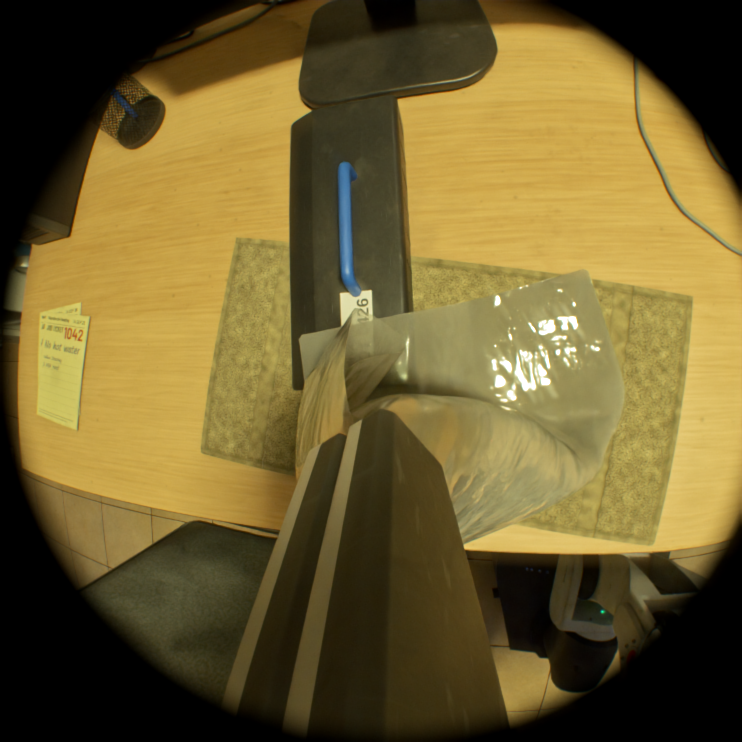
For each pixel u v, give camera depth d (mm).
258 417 335
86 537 1287
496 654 965
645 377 273
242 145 363
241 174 361
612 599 546
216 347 348
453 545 50
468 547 296
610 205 289
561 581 689
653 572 566
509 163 308
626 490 270
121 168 399
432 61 312
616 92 291
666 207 279
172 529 1198
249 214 355
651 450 268
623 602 444
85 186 413
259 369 337
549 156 301
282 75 360
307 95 335
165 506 356
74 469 386
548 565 805
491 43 302
